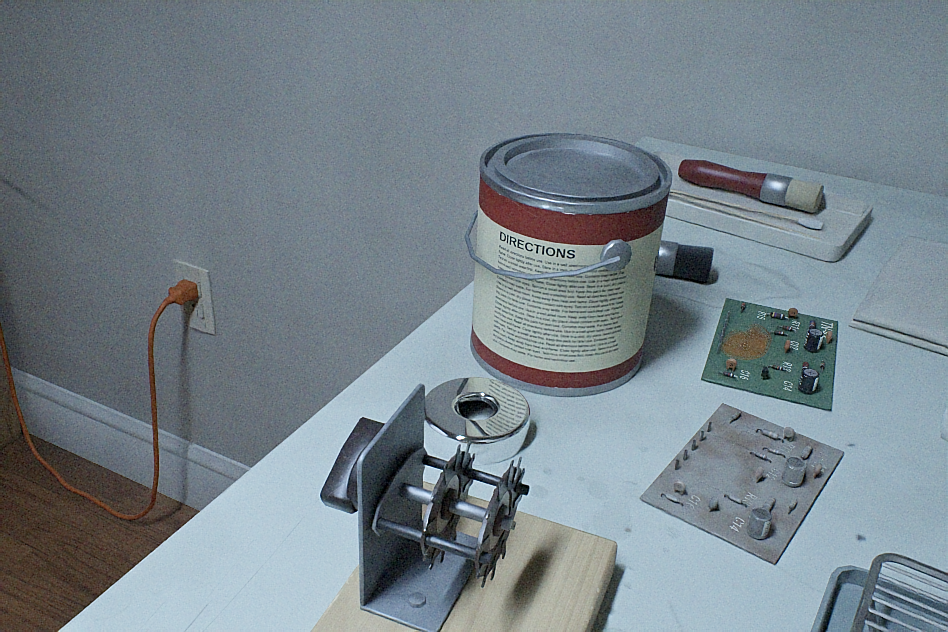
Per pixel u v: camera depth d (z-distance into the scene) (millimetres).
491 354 547
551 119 1010
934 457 506
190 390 1547
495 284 523
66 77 1353
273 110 1194
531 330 520
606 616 399
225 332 1437
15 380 1775
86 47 1306
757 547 435
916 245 715
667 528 447
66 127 1402
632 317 528
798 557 435
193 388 1540
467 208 1115
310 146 1190
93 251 1505
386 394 532
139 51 1261
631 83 949
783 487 474
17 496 1680
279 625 386
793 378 562
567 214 479
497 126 1046
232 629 384
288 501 451
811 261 709
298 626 386
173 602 395
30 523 1623
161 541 1598
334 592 403
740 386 551
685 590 414
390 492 357
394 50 1067
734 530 444
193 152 1297
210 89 1230
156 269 1449
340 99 1135
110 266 1502
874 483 484
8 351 1766
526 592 383
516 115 1028
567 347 521
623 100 961
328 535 432
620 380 548
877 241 746
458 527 414
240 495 453
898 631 395
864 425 528
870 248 734
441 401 500
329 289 1288
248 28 1155
